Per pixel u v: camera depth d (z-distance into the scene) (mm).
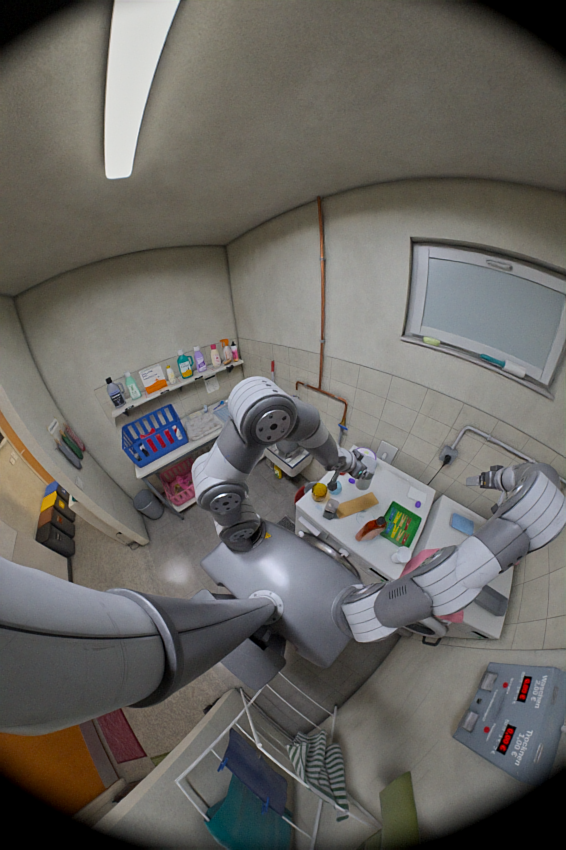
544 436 276
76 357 877
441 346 617
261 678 101
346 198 505
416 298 612
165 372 1481
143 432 1522
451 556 137
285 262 988
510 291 271
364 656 513
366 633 145
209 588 1077
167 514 1674
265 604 203
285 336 1328
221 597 259
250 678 100
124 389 1186
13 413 370
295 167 338
